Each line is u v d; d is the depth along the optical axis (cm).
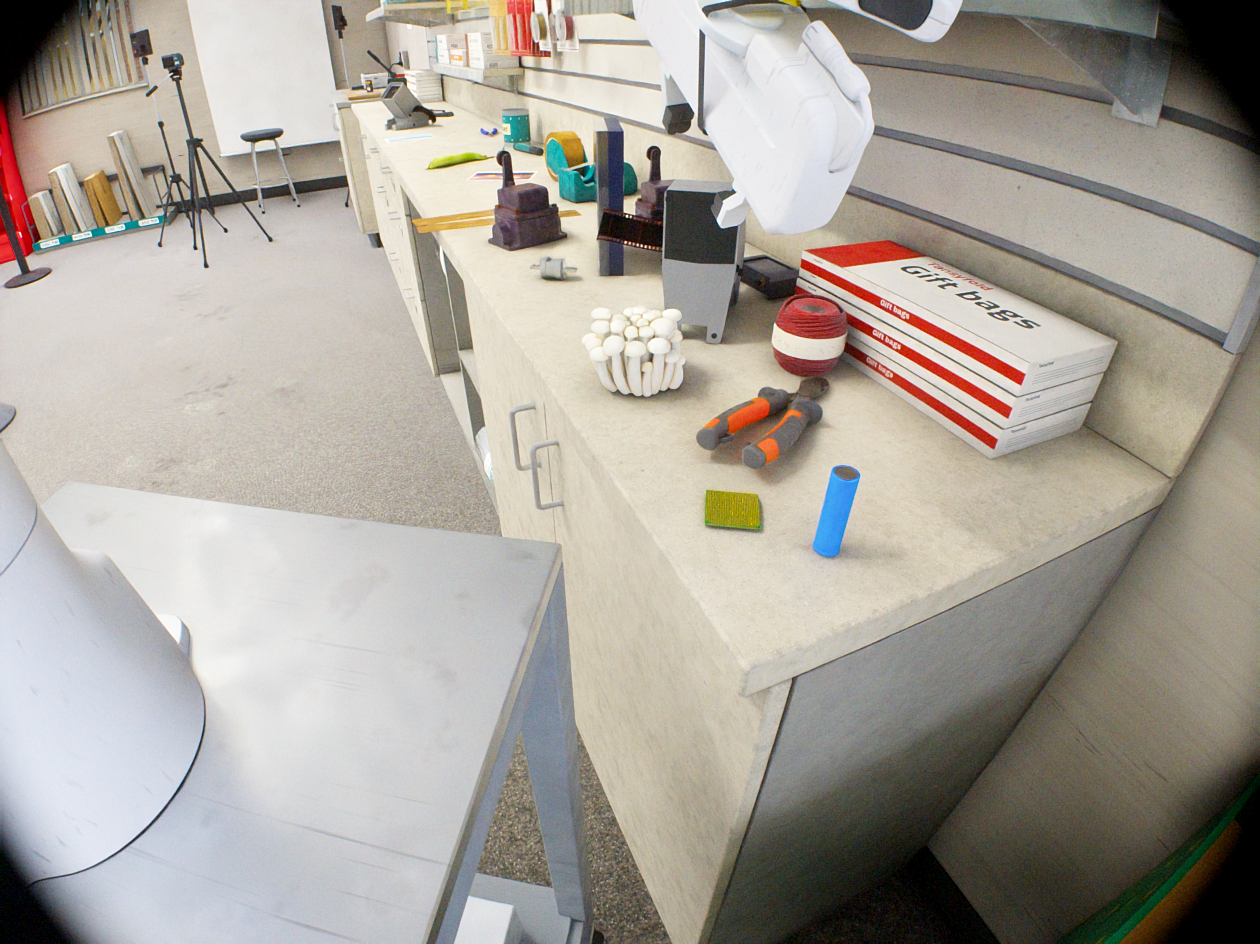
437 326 212.3
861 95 25.7
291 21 446.6
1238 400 44.5
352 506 181.8
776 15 29.8
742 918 72.4
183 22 419.5
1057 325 53.2
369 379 244.8
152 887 24.1
